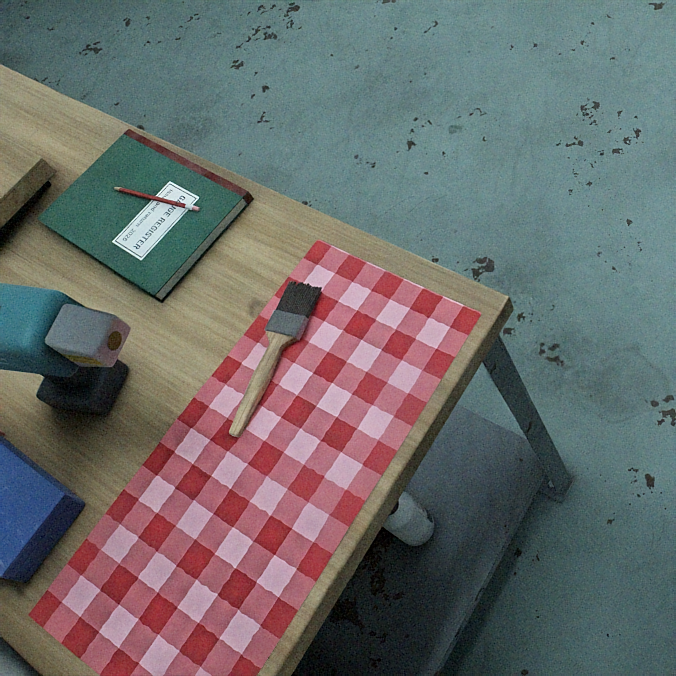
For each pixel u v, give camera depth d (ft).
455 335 3.524
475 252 7.078
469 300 3.625
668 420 5.991
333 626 4.794
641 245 6.927
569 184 7.402
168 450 3.344
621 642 5.136
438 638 4.696
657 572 5.368
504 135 7.844
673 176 7.322
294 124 8.263
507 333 6.574
